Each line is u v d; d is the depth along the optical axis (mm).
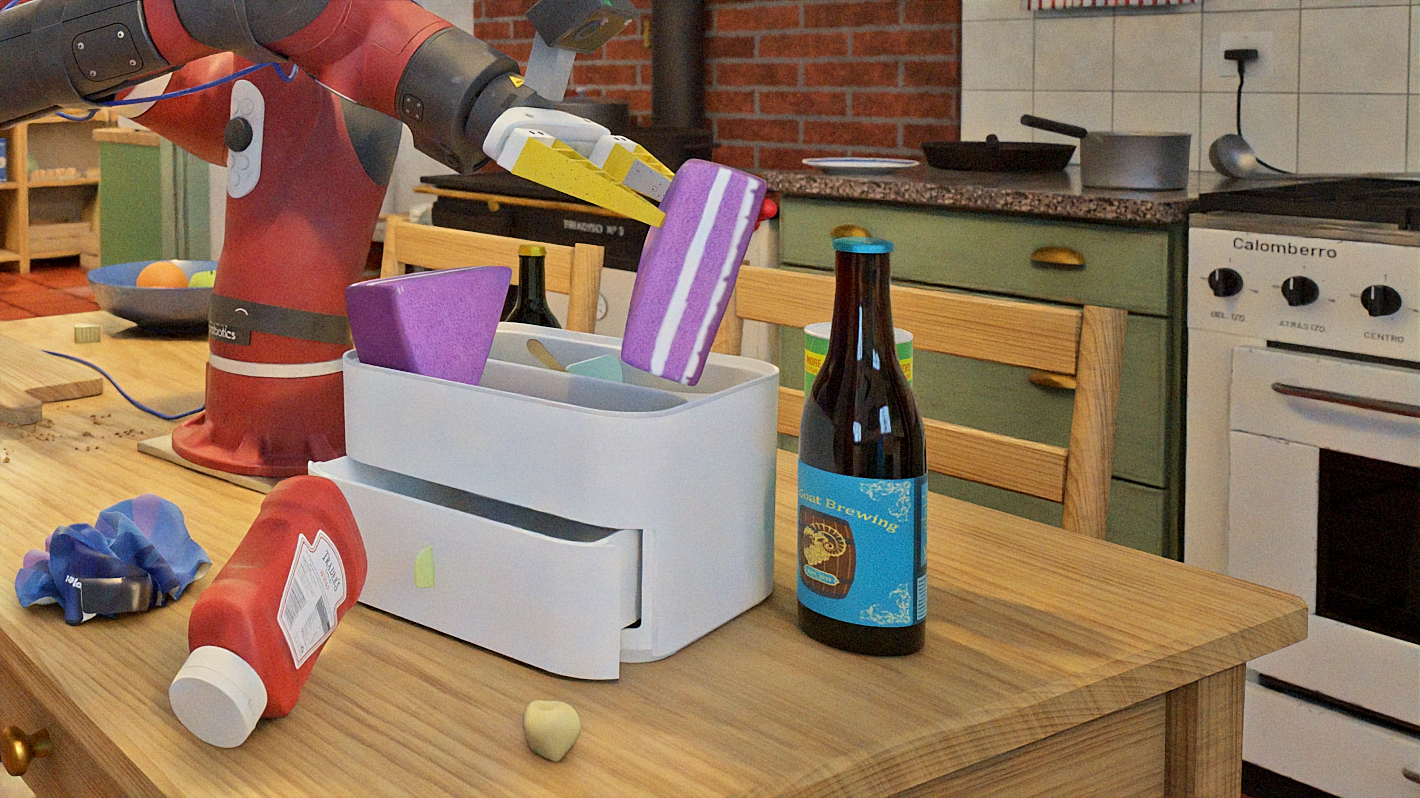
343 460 986
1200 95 2542
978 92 2914
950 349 1324
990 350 1291
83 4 1022
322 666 837
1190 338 2061
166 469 1251
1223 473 2030
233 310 1242
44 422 1426
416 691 801
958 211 2377
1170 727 920
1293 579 1922
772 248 2754
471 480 899
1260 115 2458
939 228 2411
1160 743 919
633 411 908
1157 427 2112
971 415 2374
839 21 3180
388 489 1020
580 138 979
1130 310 2137
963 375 2384
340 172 1228
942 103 2967
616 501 825
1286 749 1949
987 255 2337
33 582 957
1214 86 2521
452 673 824
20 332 1915
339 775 709
